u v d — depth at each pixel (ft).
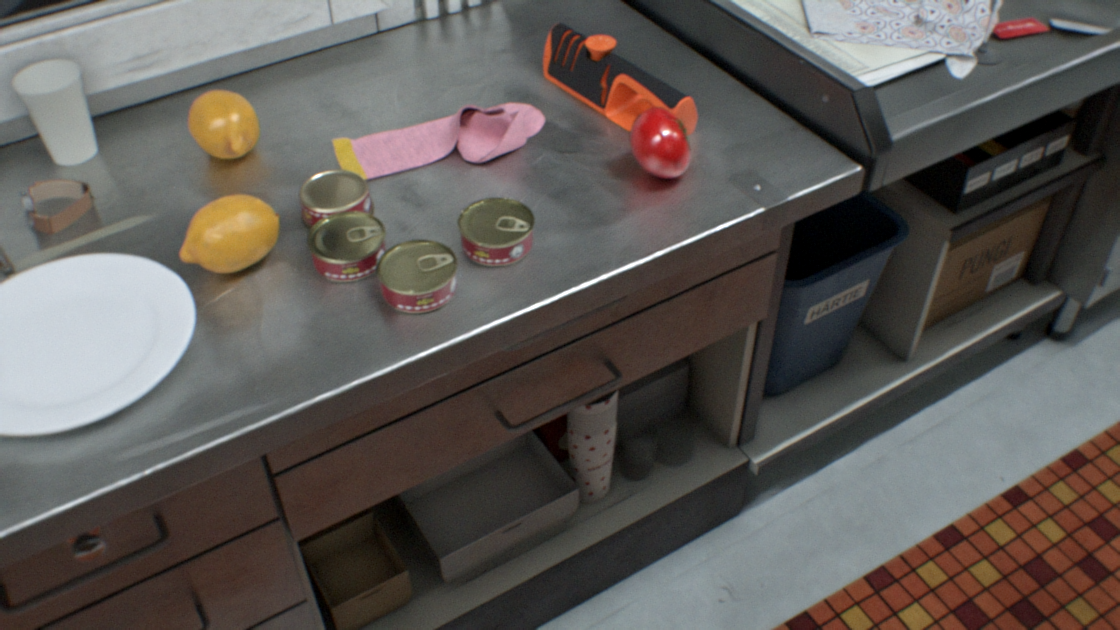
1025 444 6.156
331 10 4.381
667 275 3.604
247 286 3.405
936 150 4.089
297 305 3.336
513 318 3.300
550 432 5.195
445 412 3.950
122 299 3.321
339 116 4.152
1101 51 4.380
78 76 3.743
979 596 5.388
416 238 3.582
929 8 4.874
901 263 5.710
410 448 3.964
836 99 3.924
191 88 4.349
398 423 3.841
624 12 4.787
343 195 3.594
